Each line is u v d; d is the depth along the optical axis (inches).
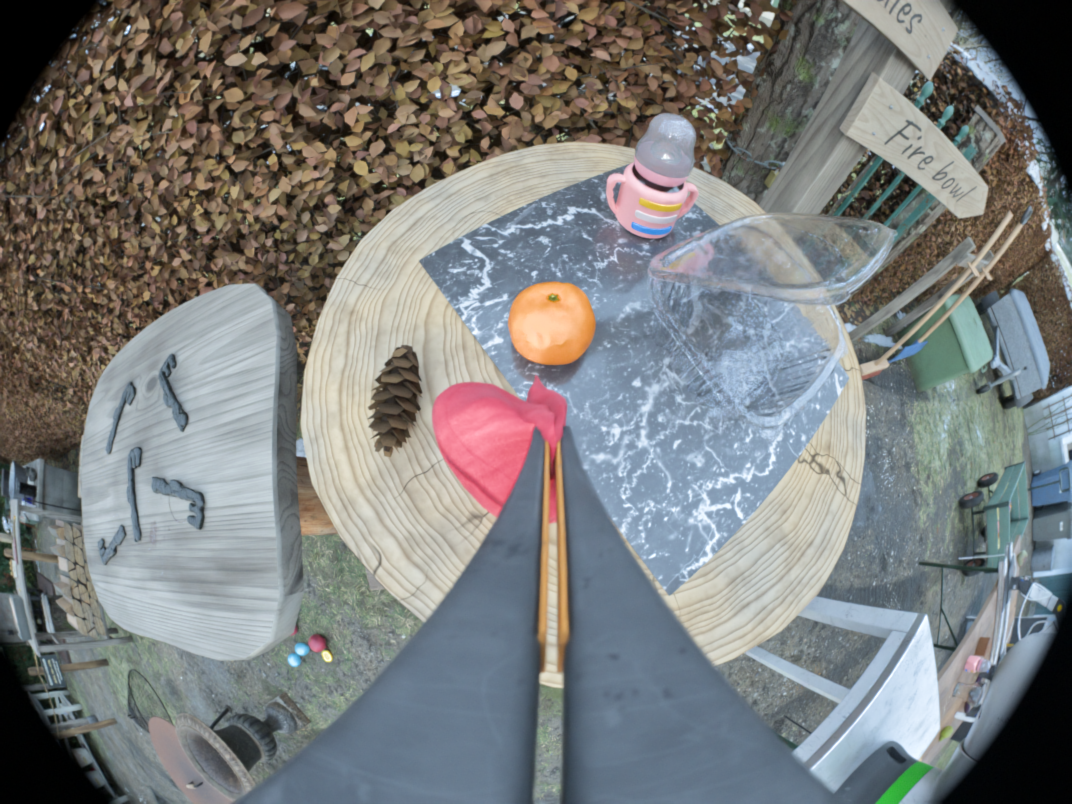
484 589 2.01
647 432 10.63
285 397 13.73
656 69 17.16
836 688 13.86
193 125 11.10
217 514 11.22
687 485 10.08
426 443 10.73
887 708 4.81
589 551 2.29
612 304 12.07
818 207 16.77
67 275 13.34
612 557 2.22
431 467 10.50
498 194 14.13
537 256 12.76
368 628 42.78
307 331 38.90
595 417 10.81
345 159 19.77
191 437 12.32
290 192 20.42
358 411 11.07
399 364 10.10
